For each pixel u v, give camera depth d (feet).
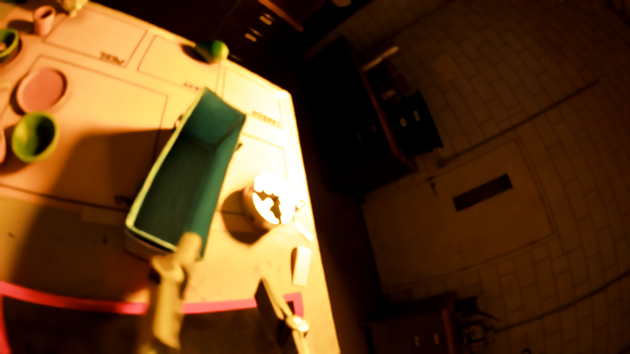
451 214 7.137
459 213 6.939
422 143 6.947
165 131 1.360
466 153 7.066
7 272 0.291
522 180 5.565
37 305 0.331
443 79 7.935
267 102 2.454
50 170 0.642
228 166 1.113
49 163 0.642
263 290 0.462
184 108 1.551
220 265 1.347
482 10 6.673
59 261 0.578
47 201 0.598
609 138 3.169
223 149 1.433
